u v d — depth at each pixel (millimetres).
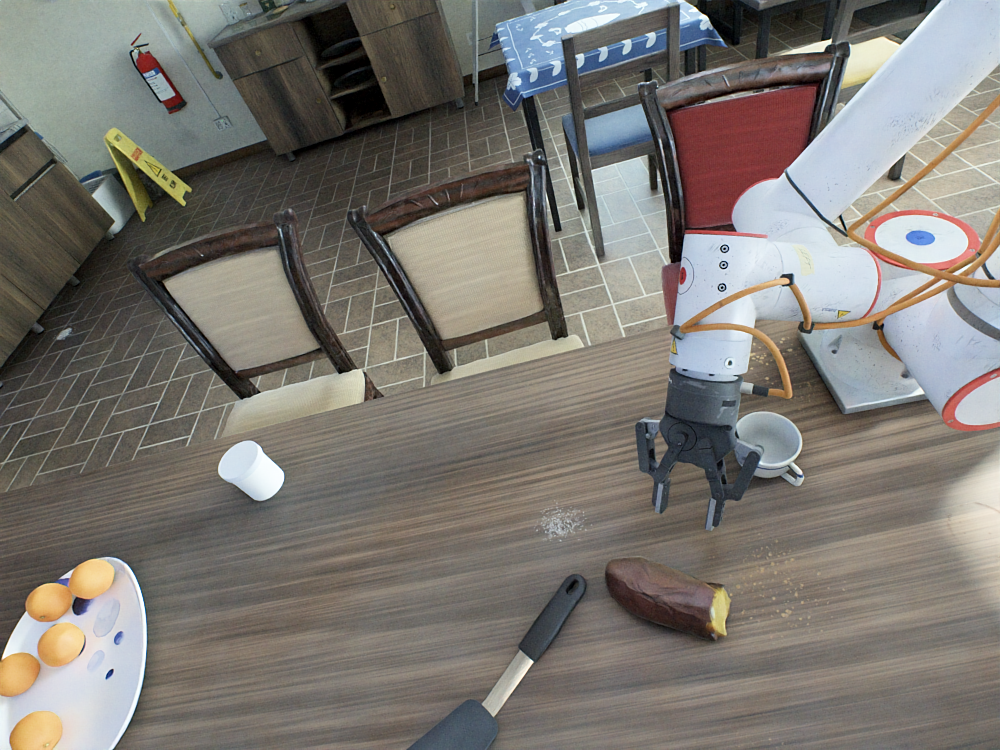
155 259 1293
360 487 868
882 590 587
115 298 3259
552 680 612
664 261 2191
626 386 868
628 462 776
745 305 498
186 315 1372
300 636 724
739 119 1216
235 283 1323
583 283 2227
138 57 3674
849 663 551
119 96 3948
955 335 520
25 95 3866
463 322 1314
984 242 502
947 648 538
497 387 938
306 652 707
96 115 4026
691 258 510
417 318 1286
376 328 2379
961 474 646
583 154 2009
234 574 817
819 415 747
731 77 1187
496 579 709
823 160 526
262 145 4321
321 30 3763
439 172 3258
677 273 1427
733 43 3429
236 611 774
